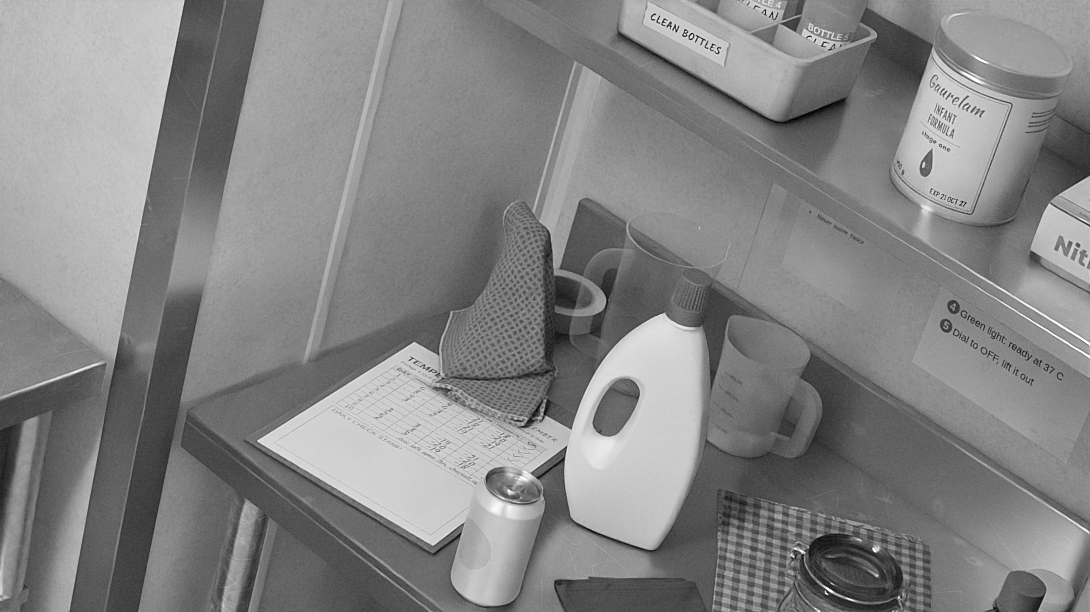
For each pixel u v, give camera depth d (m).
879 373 2.697
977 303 2.231
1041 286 2.234
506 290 2.662
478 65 2.689
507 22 2.689
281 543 2.875
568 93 2.850
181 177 2.417
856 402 2.695
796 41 2.416
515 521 2.293
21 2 2.513
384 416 2.570
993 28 2.299
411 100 2.628
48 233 2.575
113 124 2.466
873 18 2.585
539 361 2.639
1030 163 2.295
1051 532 2.575
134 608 2.710
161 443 2.595
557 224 2.936
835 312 2.714
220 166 2.437
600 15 2.491
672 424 2.417
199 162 2.409
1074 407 2.548
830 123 2.411
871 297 2.678
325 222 2.622
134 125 2.446
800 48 2.415
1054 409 2.564
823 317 2.726
